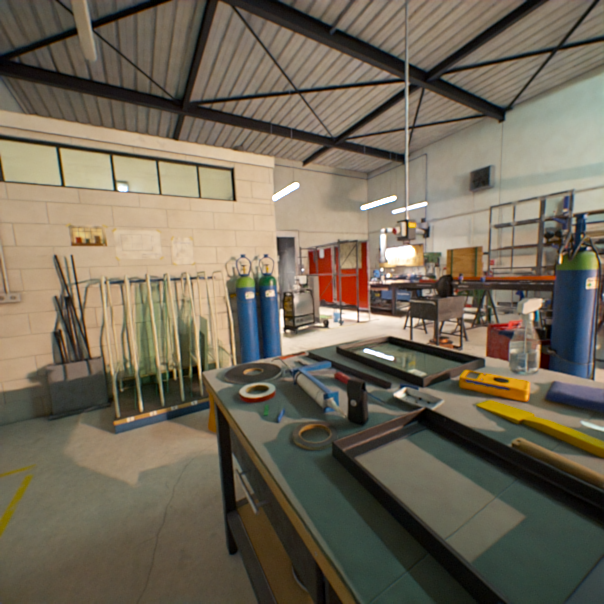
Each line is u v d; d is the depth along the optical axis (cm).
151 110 645.8
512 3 424.9
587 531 42.0
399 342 145.0
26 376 258.0
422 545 40.8
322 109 674.4
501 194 737.9
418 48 499.4
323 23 438.4
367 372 110.4
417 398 86.1
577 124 602.0
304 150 907.5
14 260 247.4
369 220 1156.2
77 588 115.6
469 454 60.2
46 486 174.5
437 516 45.7
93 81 541.6
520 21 457.8
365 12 424.3
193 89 580.3
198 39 457.4
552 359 212.6
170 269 310.3
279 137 803.9
